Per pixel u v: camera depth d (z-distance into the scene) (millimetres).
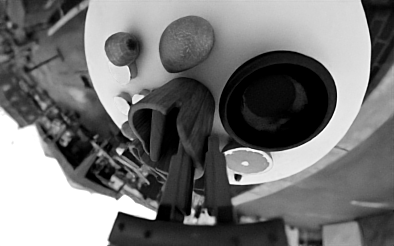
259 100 138
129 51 137
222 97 111
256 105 144
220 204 59
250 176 322
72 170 2761
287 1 63
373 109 203
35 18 676
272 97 128
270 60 70
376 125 217
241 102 143
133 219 50
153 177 5719
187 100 124
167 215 58
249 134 149
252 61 78
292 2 61
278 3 69
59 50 1724
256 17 88
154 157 174
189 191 90
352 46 51
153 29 137
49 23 1100
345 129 108
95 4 120
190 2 99
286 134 126
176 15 115
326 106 70
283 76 101
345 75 73
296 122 116
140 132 177
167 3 106
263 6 77
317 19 59
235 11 92
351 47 53
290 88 107
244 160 203
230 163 228
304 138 101
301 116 109
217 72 154
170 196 69
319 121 82
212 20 108
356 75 64
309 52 85
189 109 117
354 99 79
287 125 127
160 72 188
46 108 6025
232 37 114
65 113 5508
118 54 131
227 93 106
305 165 200
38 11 566
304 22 68
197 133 109
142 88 232
